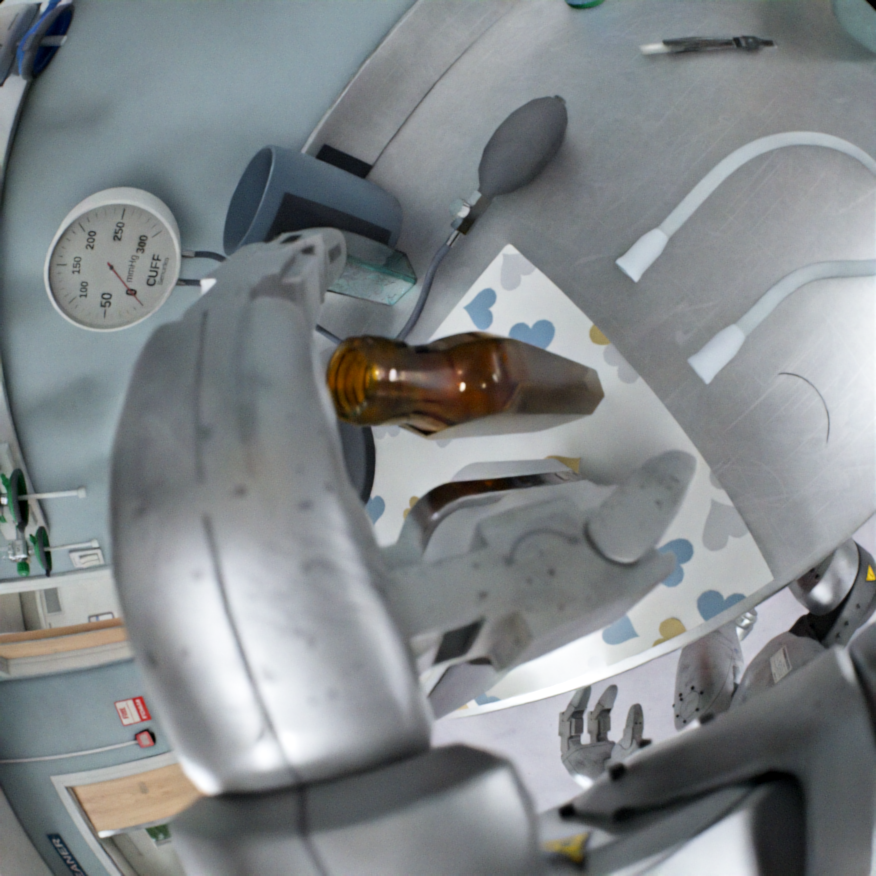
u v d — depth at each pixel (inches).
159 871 43.81
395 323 12.67
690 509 7.01
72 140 5.19
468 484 5.66
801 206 4.33
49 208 6.44
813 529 5.04
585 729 41.75
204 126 8.35
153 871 41.86
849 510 4.41
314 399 2.01
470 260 10.49
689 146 5.83
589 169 7.73
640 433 7.74
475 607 2.18
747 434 6.15
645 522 2.73
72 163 5.89
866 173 2.54
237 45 6.18
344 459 13.80
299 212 9.29
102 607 115.30
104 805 28.63
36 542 13.62
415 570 2.35
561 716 15.41
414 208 11.80
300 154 8.91
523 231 9.27
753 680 9.29
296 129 10.50
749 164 4.93
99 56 3.23
